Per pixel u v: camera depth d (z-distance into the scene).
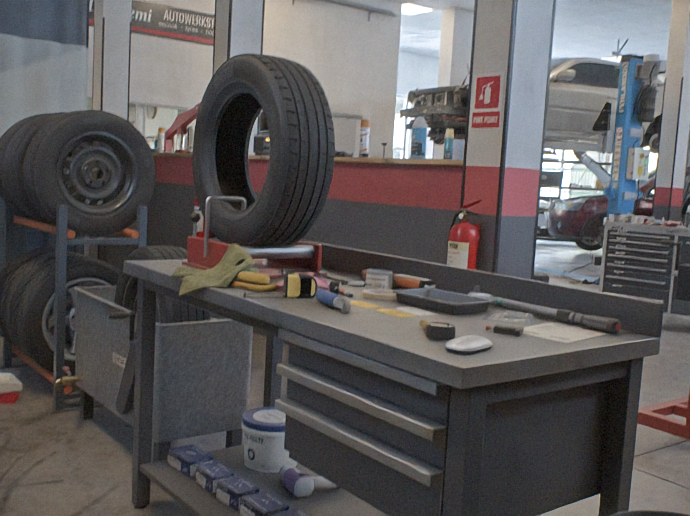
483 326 1.799
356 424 1.711
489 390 1.486
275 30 10.907
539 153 3.925
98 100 8.086
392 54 12.251
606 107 9.825
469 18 12.524
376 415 1.602
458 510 1.467
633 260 7.026
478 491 1.485
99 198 3.860
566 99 10.173
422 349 1.518
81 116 3.736
